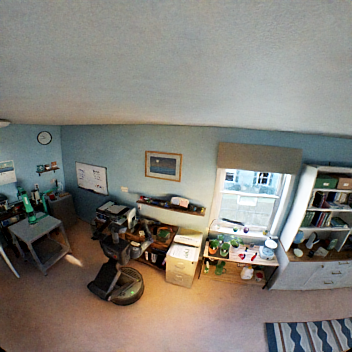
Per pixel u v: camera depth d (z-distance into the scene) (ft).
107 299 2.865
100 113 2.670
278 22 0.277
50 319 2.327
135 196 7.207
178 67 0.679
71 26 0.318
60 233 7.215
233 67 0.621
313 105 1.000
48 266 4.372
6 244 4.757
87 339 2.075
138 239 5.707
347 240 3.609
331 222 3.880
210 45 0.460
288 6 0.212
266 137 5.025
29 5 0.188
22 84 0.743
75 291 3.842
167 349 2.174
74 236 7.270
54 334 1.852
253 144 5.212
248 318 3.140
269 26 0.303
